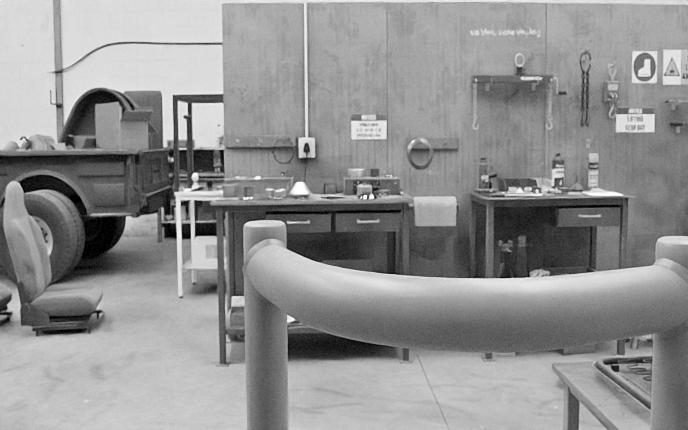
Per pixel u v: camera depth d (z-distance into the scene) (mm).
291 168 4799
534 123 4838
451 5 4761
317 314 934
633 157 4881
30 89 9899
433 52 4779
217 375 4105
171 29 9915
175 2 9893
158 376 4088
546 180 4761
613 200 4301
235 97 4751
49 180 7034
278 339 1217
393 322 861
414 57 4777
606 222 4309
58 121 9910
